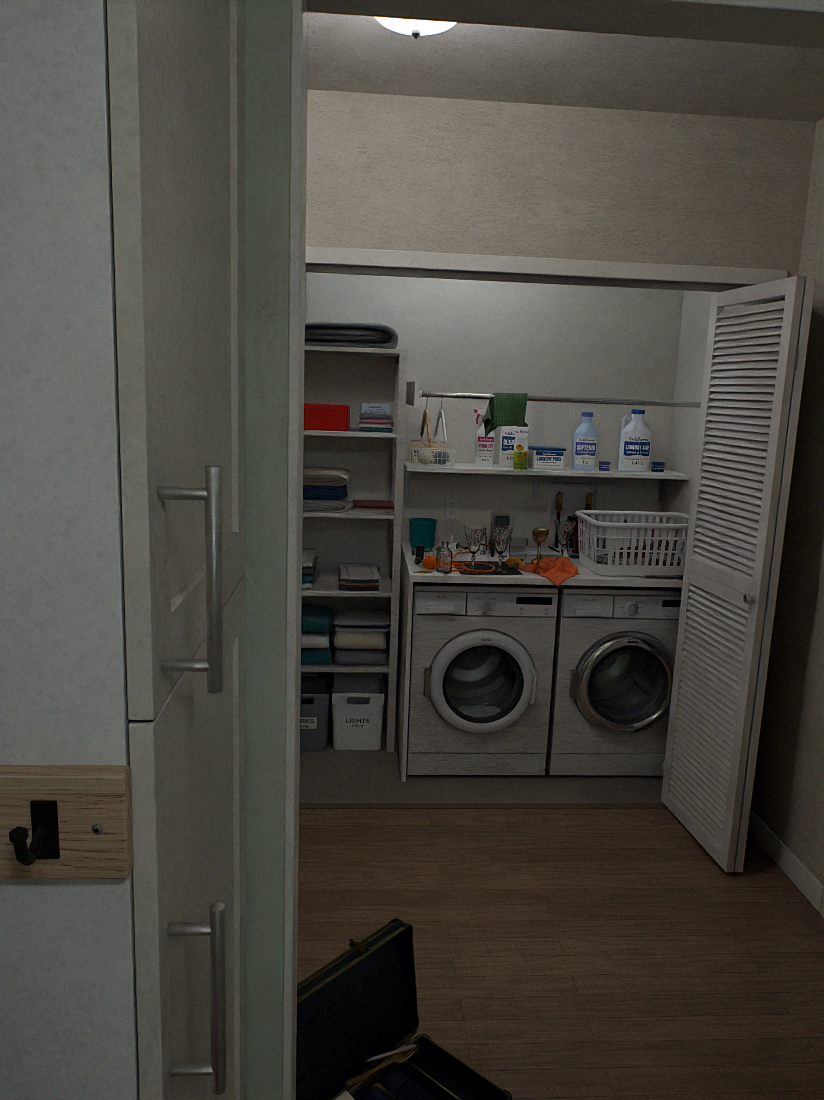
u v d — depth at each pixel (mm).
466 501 3997
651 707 3539
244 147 962
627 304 3872
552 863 2940
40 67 501
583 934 2559
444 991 2294
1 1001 617
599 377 3927
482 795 3415
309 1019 1810
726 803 2893
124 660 578
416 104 2766
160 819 614
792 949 2526
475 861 2934
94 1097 638
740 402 2847
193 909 799
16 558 556
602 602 3444
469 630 3435
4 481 546
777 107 2736
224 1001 664
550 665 3486
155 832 602
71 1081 634
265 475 1061
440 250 2860
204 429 796
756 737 2802
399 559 3620
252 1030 1214
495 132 2799
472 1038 2131
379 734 3784
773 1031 2194
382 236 2838
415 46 2359
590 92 2665
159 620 596
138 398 543
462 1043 2114
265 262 1012
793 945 2545
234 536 960
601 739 3566
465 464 3887
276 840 1159
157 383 573
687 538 3186
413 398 3329
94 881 604
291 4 959
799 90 2580
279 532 1077
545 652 3473
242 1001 1136
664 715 3517
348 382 3852
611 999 2288
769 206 2907
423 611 3398
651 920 2641
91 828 576
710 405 3028
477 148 2805
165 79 608
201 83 742
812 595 2819
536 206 2854
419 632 3419
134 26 501
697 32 1068
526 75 2543
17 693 573
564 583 3348
